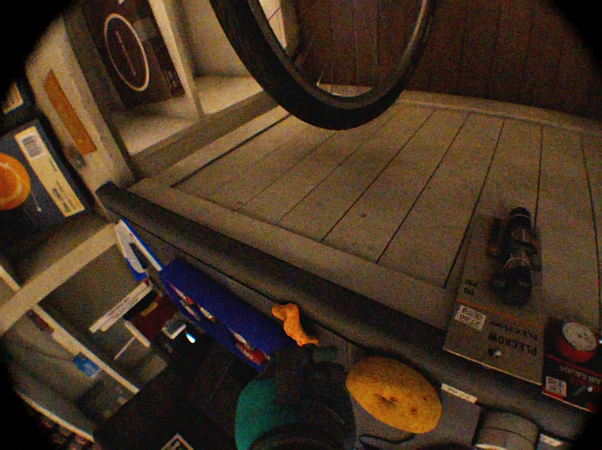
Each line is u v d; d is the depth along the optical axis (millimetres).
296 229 495
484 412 269
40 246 946
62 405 1069
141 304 1231
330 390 186
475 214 472
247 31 381
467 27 747
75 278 1127
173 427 569
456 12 738
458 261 403
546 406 220
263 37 437
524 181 526
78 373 1228
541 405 222
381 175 593
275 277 367
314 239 471
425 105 857
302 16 990
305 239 450
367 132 758
